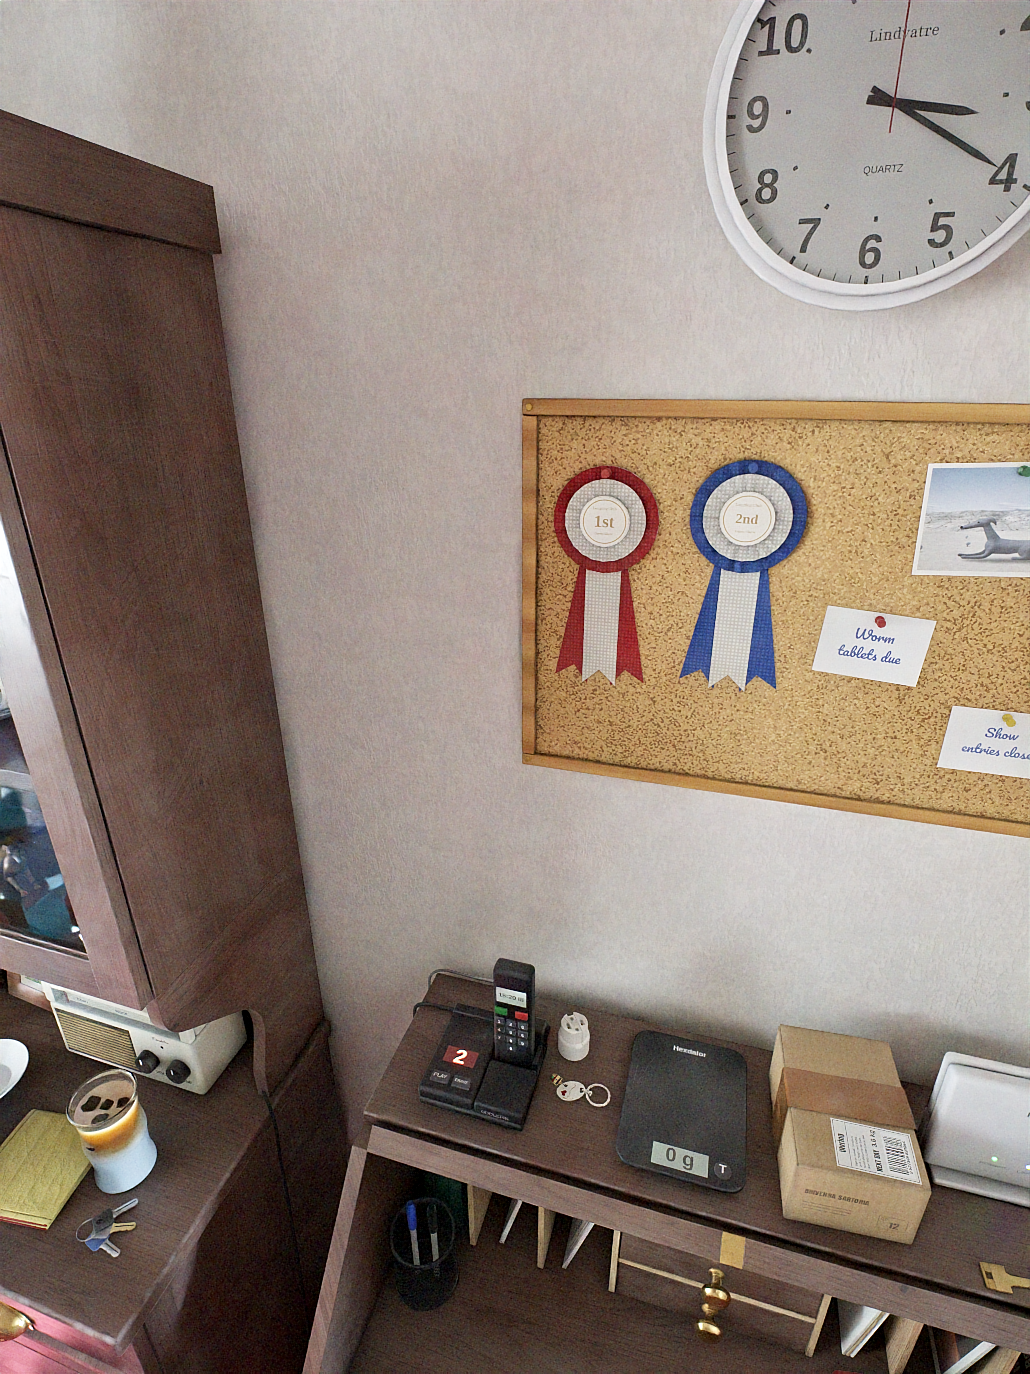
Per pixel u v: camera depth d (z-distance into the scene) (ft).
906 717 2.345
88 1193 2.894
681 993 3.103
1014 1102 2.265
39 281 1.801
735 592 2.349
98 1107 2.822
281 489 2.738
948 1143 2.403
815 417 2.077
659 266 2.092
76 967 2.462
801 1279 2.212
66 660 2.008
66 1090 3.326
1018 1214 2.342
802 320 2.039
